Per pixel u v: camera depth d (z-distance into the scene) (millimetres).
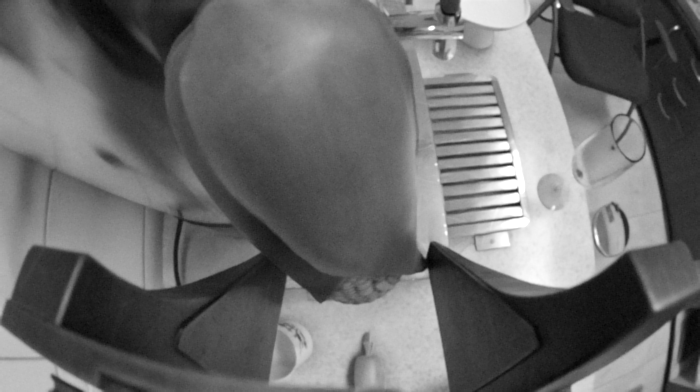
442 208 301
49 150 77
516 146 434
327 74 52
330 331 442
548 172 447
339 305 449
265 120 51
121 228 291
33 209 167
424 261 142
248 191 60
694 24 555
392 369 418
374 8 59
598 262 1170
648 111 1143
